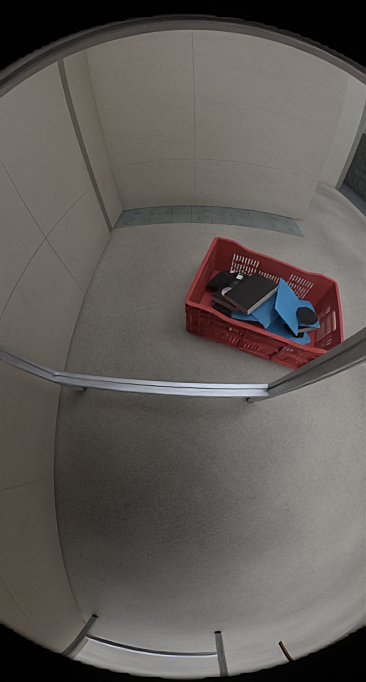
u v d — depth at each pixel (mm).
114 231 1100
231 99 393
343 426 584
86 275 867
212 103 437
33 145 244
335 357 220
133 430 634
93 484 545
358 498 427
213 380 698
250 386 471
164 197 1137
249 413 644
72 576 312
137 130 613
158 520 493
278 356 708
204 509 509
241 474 557
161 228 1076
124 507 512
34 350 540
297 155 657
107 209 977
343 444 553
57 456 582
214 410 655
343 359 194
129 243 1027
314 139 495
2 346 293
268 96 315
